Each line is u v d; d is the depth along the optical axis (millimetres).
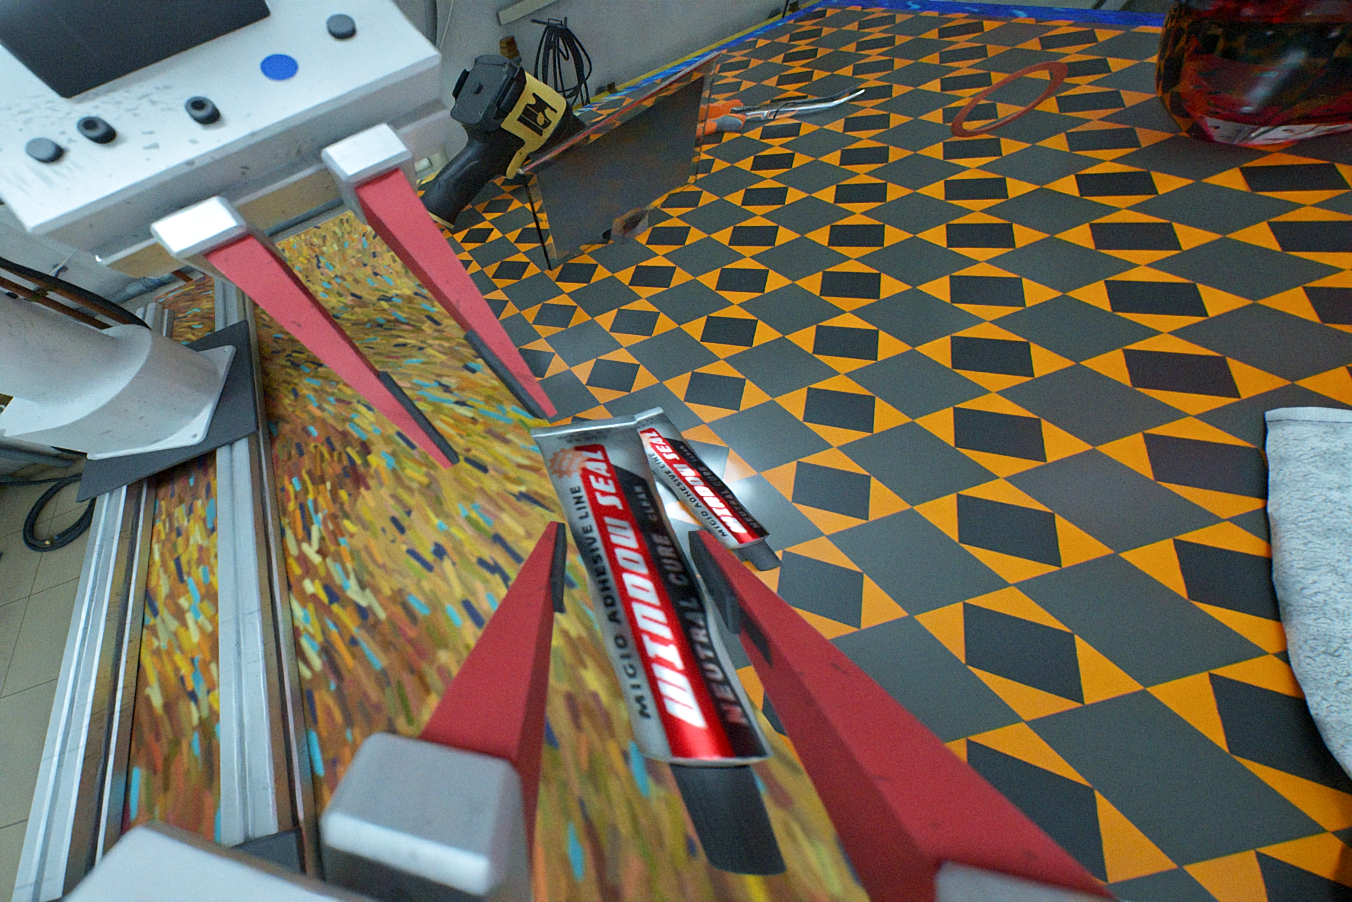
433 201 434
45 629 1309
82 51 80
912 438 224
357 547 287
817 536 212
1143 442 195
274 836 183
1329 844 129
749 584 84
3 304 268
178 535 341
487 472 290
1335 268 211
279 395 404
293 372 418
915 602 187
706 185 391
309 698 241
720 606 88
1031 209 279
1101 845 140
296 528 310
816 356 266
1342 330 197
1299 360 195
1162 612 165
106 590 296
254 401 362
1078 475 195
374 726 223
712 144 424
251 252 93
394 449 325
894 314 266
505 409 315
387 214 95
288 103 87
